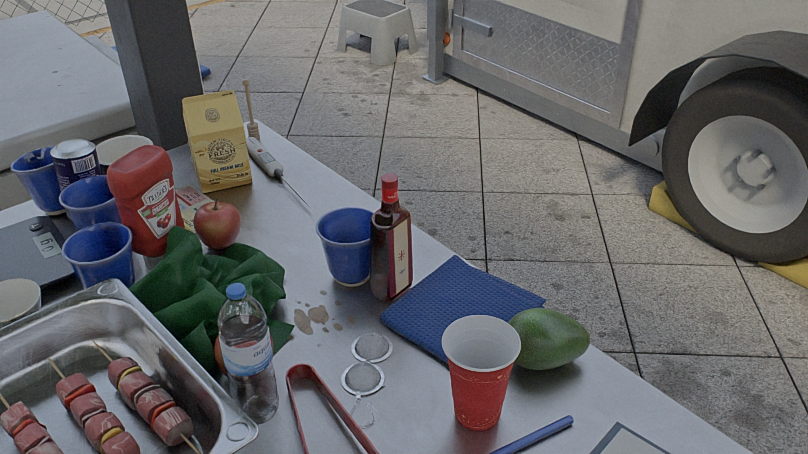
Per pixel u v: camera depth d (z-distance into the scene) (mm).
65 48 1713
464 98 3371
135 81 1334
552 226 2575
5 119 1434
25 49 1710
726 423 1885
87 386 810
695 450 778
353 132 3128
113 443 753
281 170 1217
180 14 1273
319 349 902
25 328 851
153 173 946
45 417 821
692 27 2469
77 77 1585
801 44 2099
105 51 1745
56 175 1071
